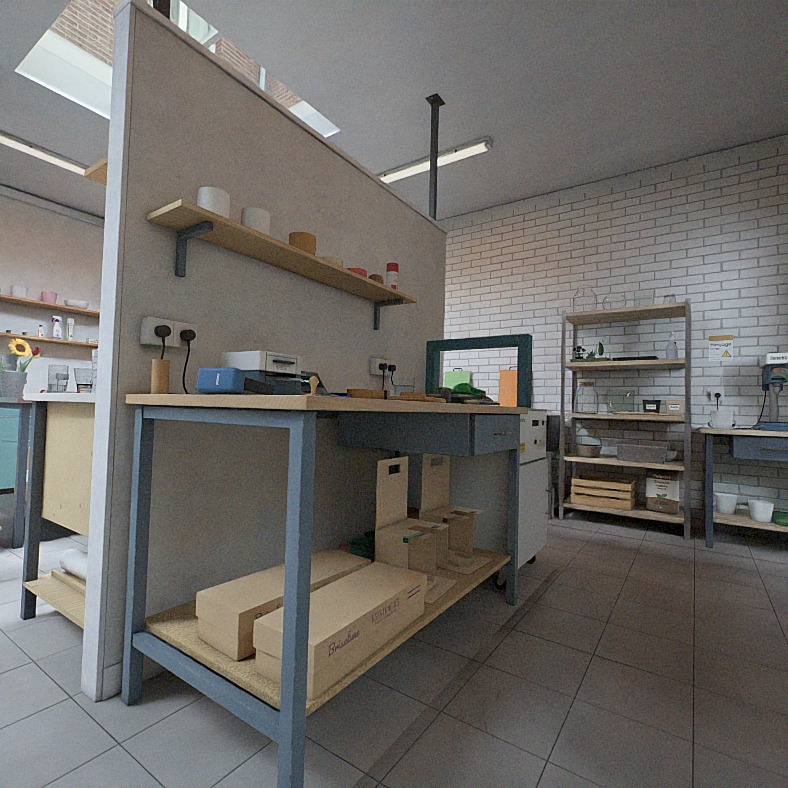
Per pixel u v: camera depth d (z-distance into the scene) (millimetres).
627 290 3831
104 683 1291
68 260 4857
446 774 1062
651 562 2639
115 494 1320
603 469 3877
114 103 1380
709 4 2266
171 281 1459
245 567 1703
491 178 4019
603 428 3893
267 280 1786
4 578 2142
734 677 1493
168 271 1451
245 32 2515
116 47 1390
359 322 2275
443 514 1873
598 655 1606
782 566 2633
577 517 3730
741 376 3365
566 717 1276
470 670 1491
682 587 2266
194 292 1526
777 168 3299
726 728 1247
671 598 2126
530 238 4336
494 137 3416
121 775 1034
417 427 1712
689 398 3174
